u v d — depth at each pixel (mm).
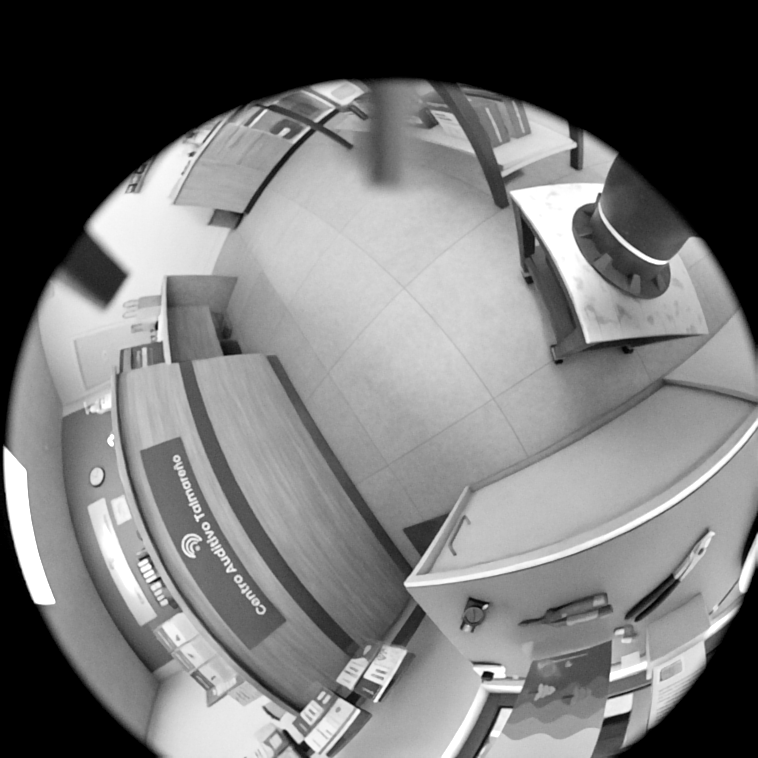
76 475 915
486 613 358
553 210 155
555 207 149
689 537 108
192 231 945
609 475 329
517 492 588
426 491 1068
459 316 727
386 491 1204
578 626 249
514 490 613
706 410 127
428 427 956
